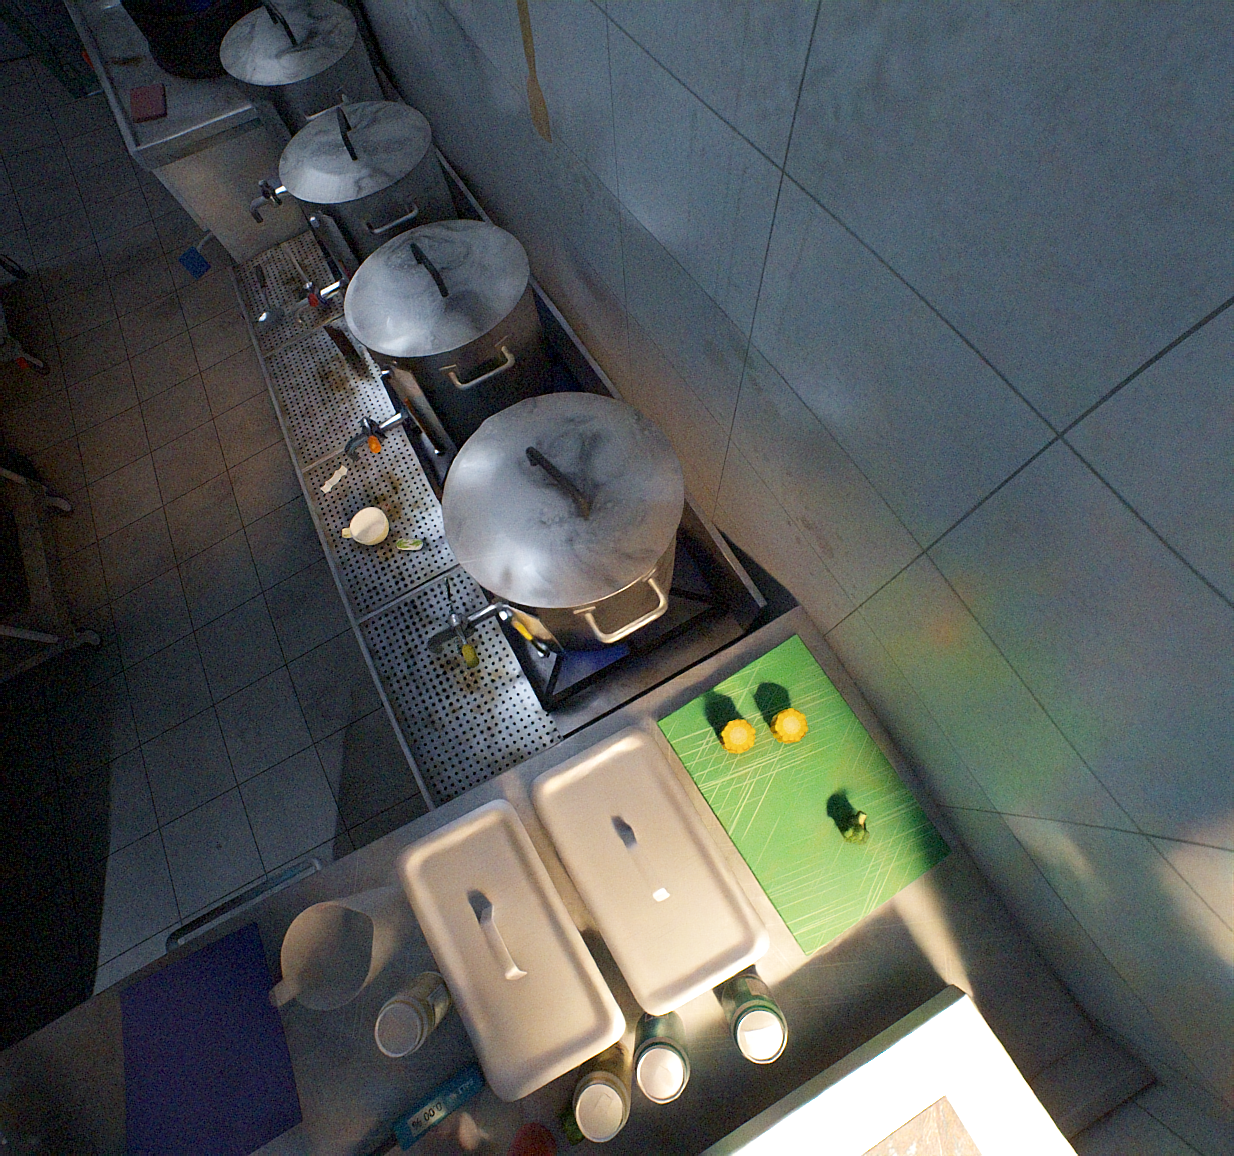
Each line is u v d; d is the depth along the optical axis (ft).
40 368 7.438
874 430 1.613
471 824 2.247
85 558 6.501
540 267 3.989
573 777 2.295
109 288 8.119
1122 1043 2.028
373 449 3.559
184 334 7.656
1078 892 1.768
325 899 2.481
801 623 2.764
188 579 6.287
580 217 2.782
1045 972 2.183
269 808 5.352
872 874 2.321
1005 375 1.107
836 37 1.051
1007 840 2.030
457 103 3.665
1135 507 0.992
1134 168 0.765
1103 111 0.767
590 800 2.260
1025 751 1.671
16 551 5.850
